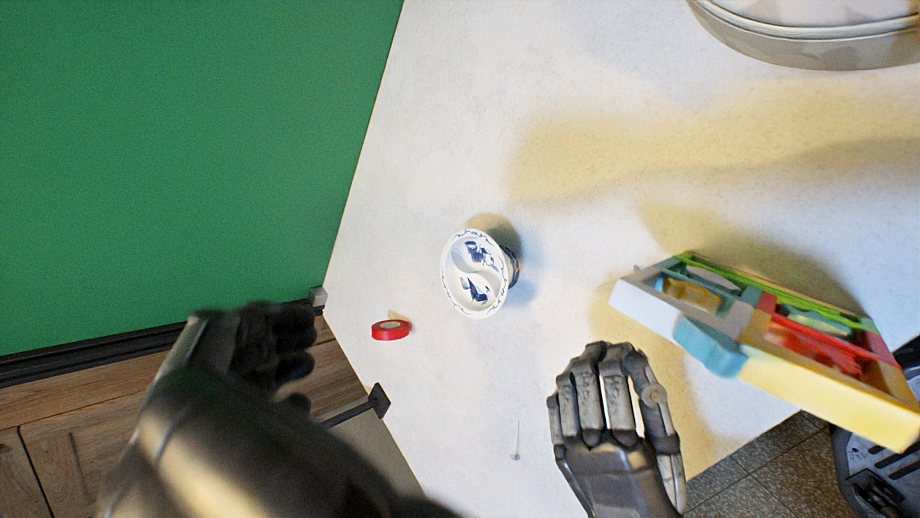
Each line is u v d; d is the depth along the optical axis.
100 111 0.483
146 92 0.499
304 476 0.060
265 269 0.823
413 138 0.650
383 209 0.739
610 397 0.254
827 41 0.223
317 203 0.794
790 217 0.311
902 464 0.642
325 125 0.689
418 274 0.680
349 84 0.667
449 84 0.575
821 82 0.290
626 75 0.391
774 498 0.973
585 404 0.264
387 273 0.752
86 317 0.646
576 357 0.315
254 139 0.626
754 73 0.318
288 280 0.888
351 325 0.885
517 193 0.506
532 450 0.534
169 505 0.068
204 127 0.569
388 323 0.717
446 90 0.581
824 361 0.204
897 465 0.646
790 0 0.219
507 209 0.520
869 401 0.163
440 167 0.609
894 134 0.267
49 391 0.960
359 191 0.796
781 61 0.275
